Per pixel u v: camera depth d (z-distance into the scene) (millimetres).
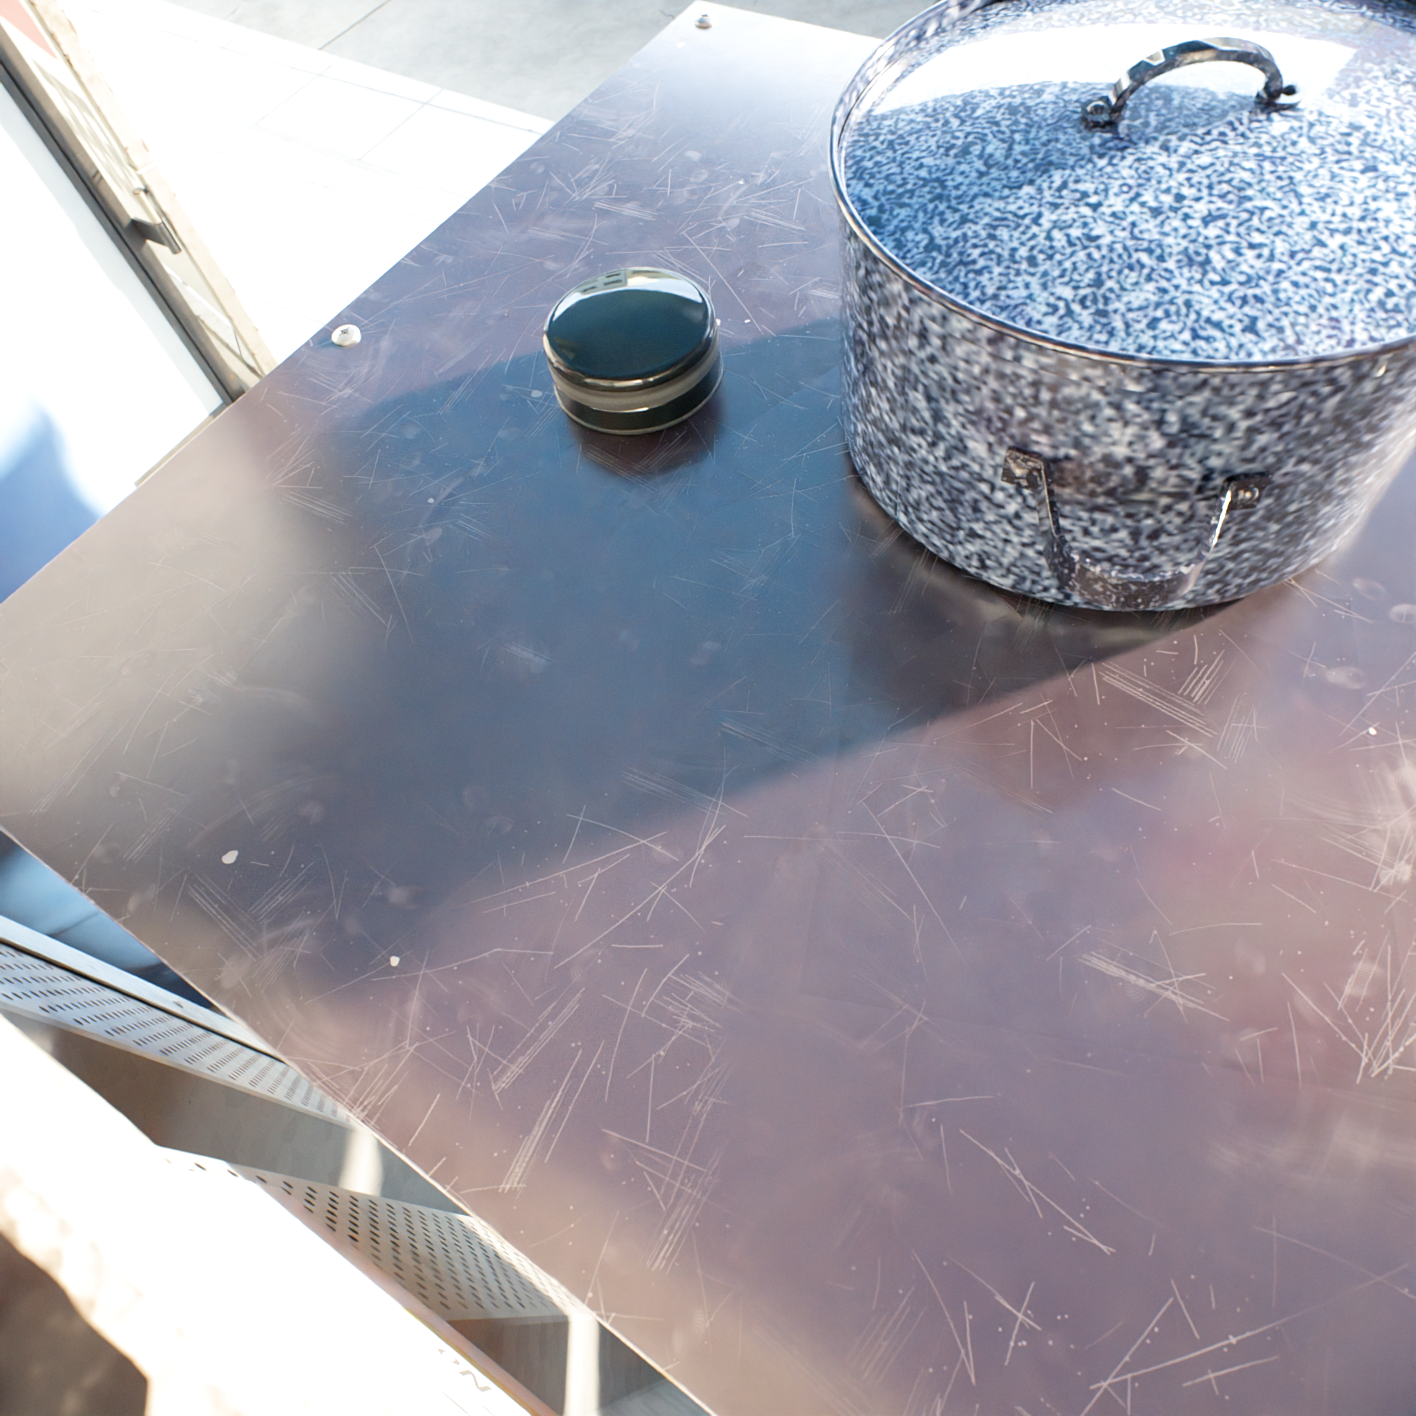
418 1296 360
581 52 2190
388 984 376
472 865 397
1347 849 363
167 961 390
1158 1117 325
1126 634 419
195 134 2183
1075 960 353
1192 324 317
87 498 814
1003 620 429
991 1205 317
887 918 369
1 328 1349
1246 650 409
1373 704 391
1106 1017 343
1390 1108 320
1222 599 408
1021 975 353
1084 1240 310
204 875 408
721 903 378
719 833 393
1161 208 336
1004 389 343
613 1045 356
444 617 463
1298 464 342
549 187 631
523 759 420
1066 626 424
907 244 355
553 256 594
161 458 1620
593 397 493
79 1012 441
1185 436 330
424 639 458
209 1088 494
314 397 552
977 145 369
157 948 393
